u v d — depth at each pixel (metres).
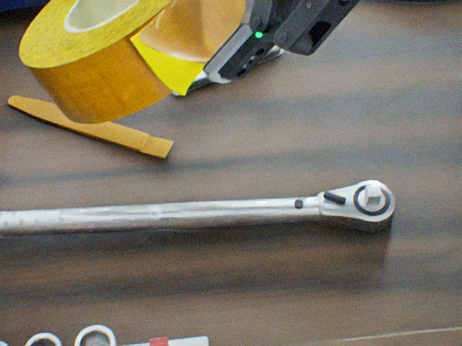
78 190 0.717
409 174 0.723
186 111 0.756
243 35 0.548
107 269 0.682
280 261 0.685
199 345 0.645
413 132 0.744
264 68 0.778
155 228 0.688
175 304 0.667
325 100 0.761
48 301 0.669
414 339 0.523
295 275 0.679
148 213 0.684
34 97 0.763
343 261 0.685
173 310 0.665
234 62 0.556
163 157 0.728
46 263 0.685
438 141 0.739
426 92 0.764
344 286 0.674
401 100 0.760
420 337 0.523
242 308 0.665
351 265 0.683
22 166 0.729
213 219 0.686
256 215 0.688
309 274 0.679
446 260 0.685
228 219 0.687
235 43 0.551
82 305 0.667
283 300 0.668
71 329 0.658
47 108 0.752
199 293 0.672
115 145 0.739
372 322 0.660
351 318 0.661
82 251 0.690
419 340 0.522
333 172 0.725
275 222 0.692
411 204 0.709
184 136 0.743
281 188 0.717
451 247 0.690
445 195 0.713
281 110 0.756
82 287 0.675
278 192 0.715
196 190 0.717
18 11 0.811
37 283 0.676
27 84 0.770
